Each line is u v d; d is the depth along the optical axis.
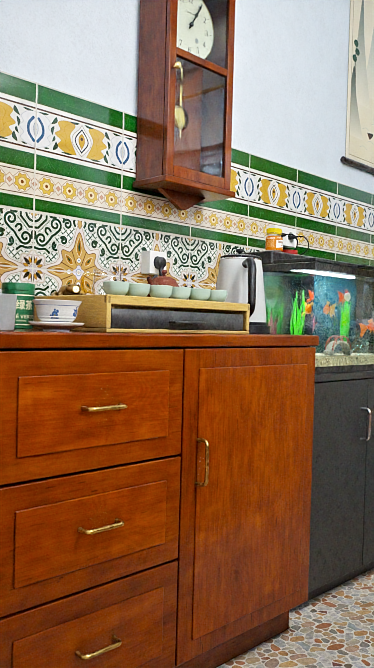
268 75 2.283
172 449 1.394
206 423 1.463
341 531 2.037
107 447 1.266
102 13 1.758
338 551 2.028
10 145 1.565
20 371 1.123
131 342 1.298
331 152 2.587
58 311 1.248
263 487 1.622
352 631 1.812
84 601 1.239
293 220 2.404
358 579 2.190
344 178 2.663
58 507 1.184
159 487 1.365
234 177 2.157
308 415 1.761
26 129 1.594
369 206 2.798
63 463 1.193
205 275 2.073
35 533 1.151
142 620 1.343
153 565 1.366
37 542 1.155
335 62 2.586
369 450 2.147
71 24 1.688
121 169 1.812
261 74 2.255
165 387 1.367
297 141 2.420
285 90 2.356
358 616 1.908
